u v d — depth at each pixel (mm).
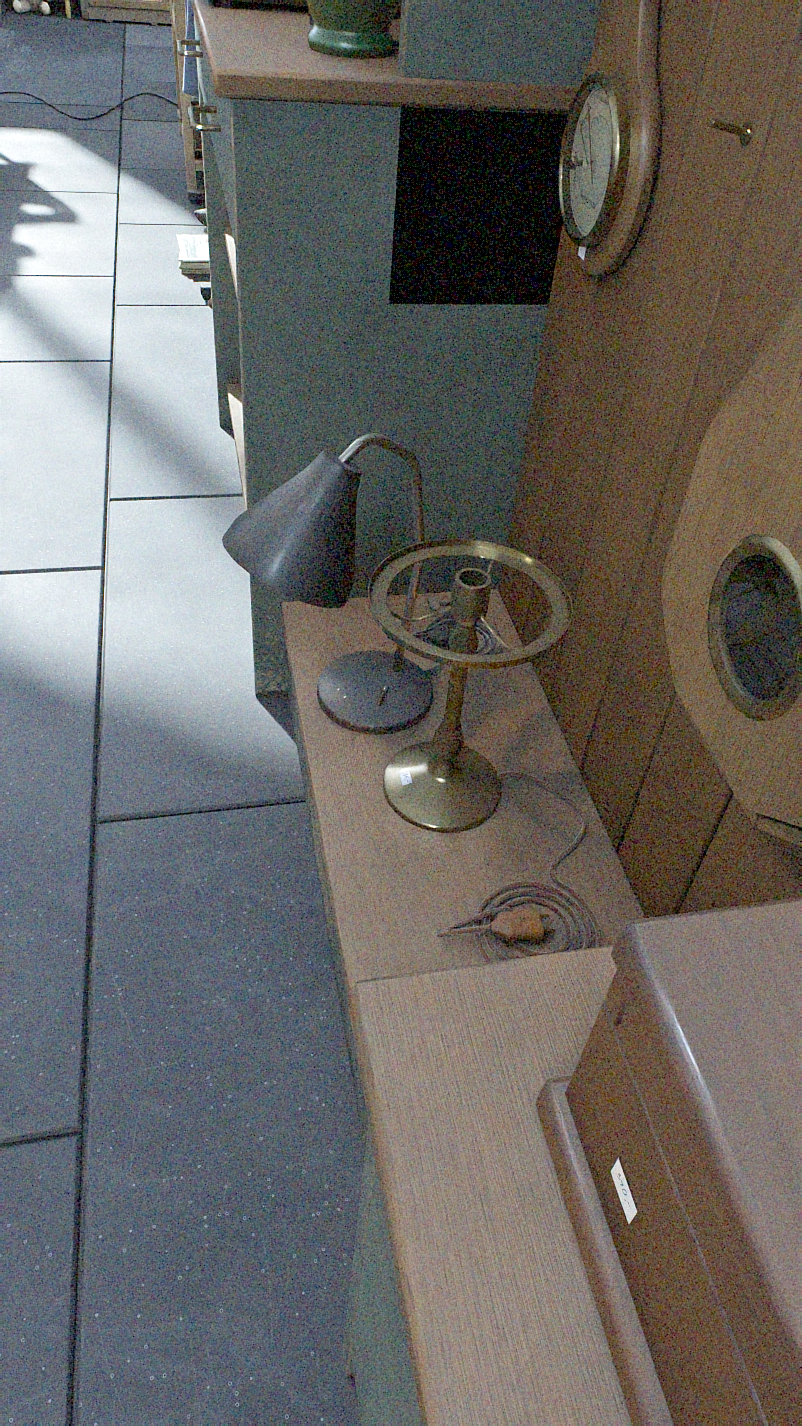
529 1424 322
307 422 1185
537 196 1058
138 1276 895
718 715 711
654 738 961
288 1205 951
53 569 1684
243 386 1137
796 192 672
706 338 806
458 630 961
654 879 988
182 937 1164
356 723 1177
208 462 1991
